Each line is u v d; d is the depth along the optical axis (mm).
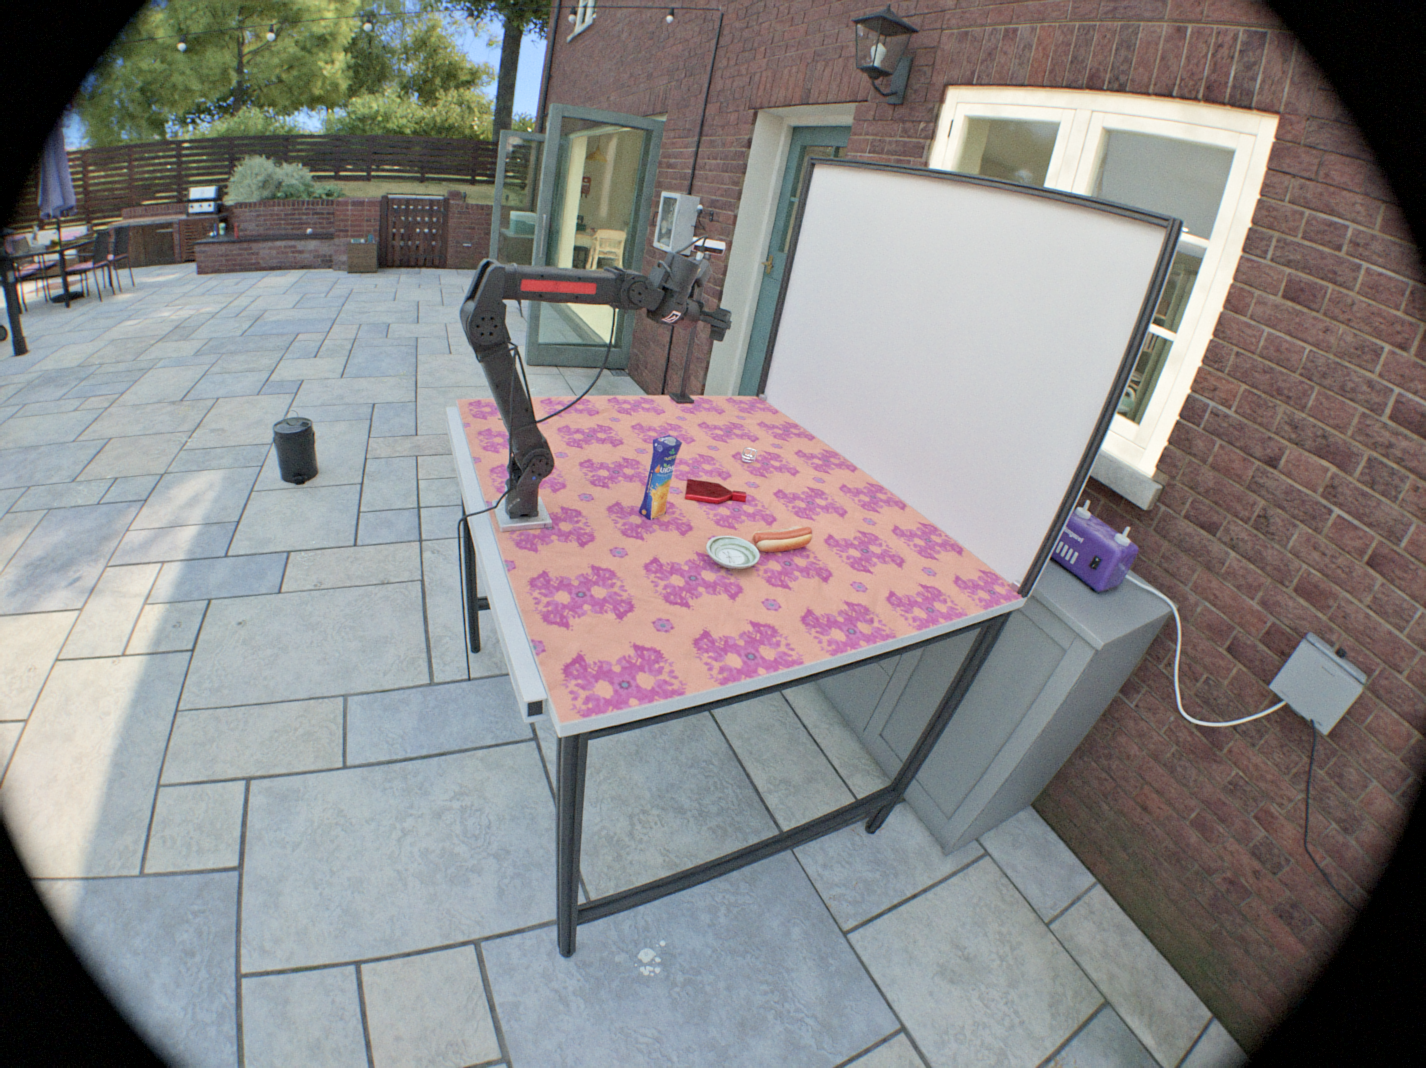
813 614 969
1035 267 1033
